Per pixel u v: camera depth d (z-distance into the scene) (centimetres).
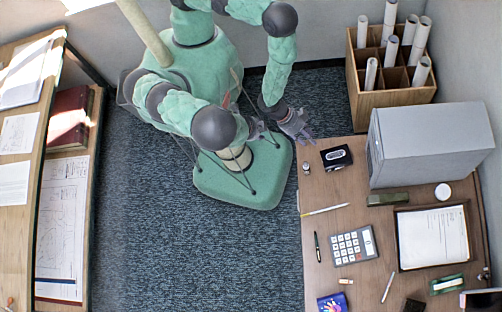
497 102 124.6
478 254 134.1
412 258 138.9
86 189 222.9
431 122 118.3
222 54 133.8
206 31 129.8
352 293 139.7
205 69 131.2
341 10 202.4
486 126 114.0
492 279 133.8
